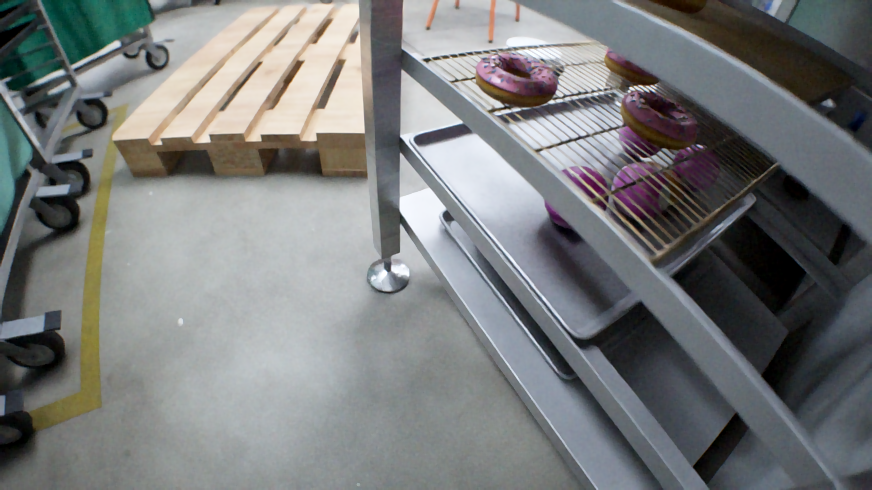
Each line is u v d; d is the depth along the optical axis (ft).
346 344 2.190
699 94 0.494
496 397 2.046
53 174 2.473
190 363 1.974
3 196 1.592
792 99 0.371
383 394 2.009
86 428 1.580
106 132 3.504
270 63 3.672
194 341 2.071
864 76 1.002
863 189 0.320
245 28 4.502
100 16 3.314
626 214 1.479
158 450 1.607
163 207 2.787
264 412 1.857
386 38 1.262
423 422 1.923
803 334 1.986
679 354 1.574
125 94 4.120
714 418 1.359
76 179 2.691
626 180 1.410
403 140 1.637
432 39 5.545
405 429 1.889
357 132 2.845
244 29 4.474
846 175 0.336
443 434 1.886
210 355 2.029
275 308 2.298
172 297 2.251
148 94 4.103
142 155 2.835
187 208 2.801
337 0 6.996
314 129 2.981
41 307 2.015
